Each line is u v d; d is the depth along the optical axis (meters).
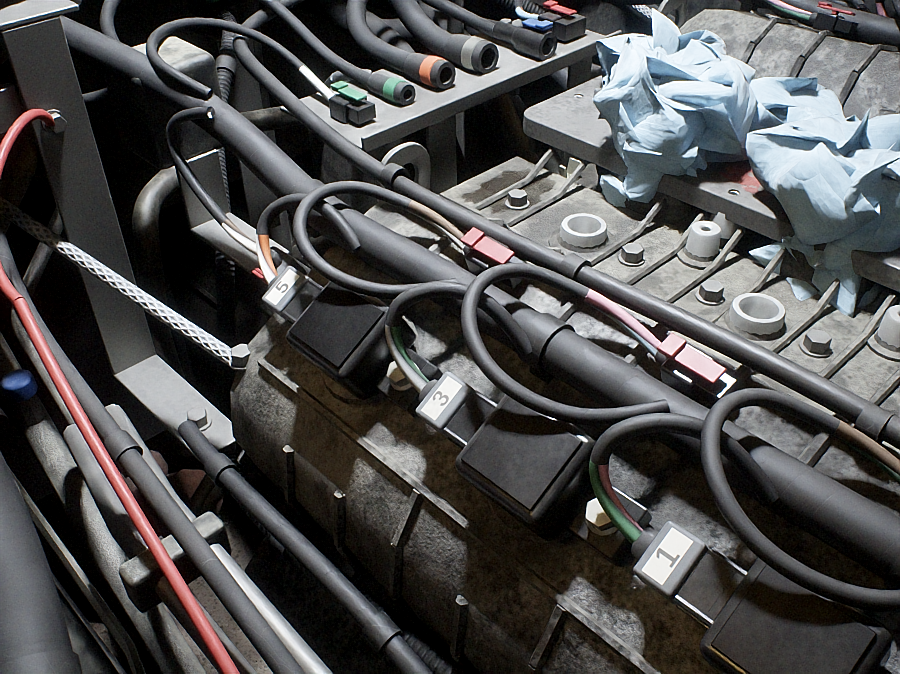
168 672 0.438
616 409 0.310
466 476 0.323
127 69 0.480
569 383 0.341
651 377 0.326
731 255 0.475
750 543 0.258
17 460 0.865
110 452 0.373
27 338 0.623
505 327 0.346
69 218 0.462
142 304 0.456
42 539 1.243
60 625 0.345
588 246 0.473
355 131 0.536
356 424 0.386
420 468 0.364
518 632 0.328
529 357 0.349
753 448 0.296
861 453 0.294
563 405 0.311
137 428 0.951
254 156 0.449
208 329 0.951
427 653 0.370
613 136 0.504
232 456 0.608
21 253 0.774
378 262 0.402
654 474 0.325
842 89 0.585
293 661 0.322
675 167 0.476
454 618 0.348
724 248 0.464
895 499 0.295
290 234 0.879
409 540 0.362
